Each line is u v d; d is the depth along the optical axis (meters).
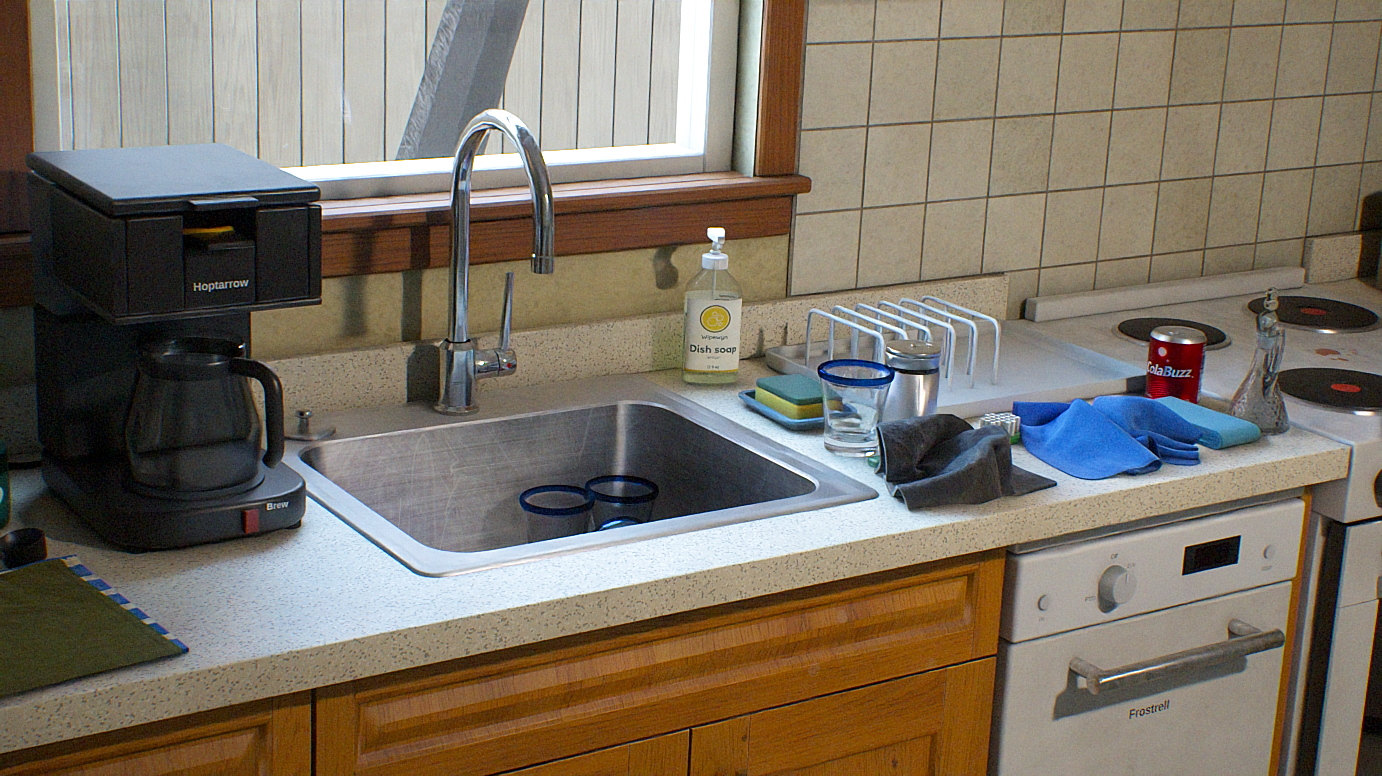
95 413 2.131
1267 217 3.287
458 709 1.992
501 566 2.037
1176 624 2.503
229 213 2.101
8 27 2.170
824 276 2.841
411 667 1.898
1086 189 3.064
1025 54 2.936
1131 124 3.080
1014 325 2.942
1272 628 2.601
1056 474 2.388
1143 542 2.430
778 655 2.202
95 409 2.130
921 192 2.896
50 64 2.262
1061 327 3.008
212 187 1.985
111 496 2.048
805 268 2.820
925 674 2.315
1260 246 3.295
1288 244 3.329
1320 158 3.319
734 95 2.749
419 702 1.971
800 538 2.151
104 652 1.796
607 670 2.078
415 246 2.486
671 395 2.597
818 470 2.353
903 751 2.335
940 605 2.303
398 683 1.947
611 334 2.658
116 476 2.104
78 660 1.779
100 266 1.953
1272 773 2.692
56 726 1.726
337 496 2.197
